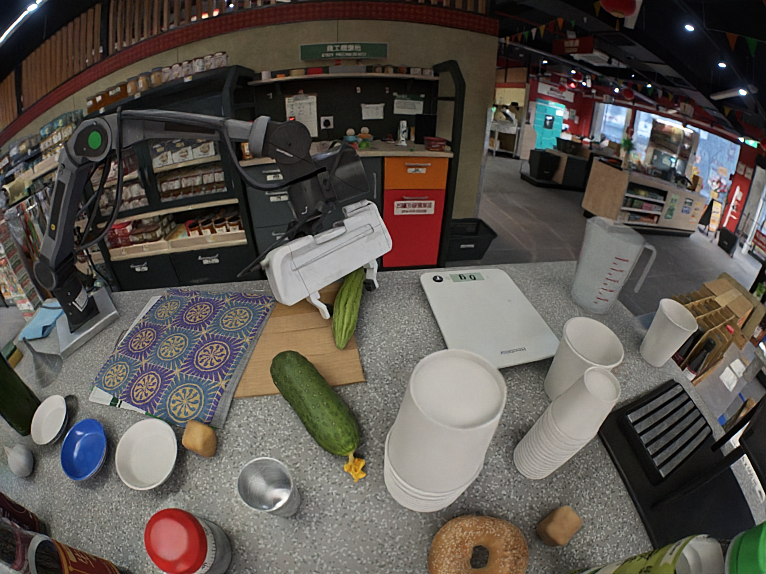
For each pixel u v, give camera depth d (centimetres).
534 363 35.9
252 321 40.4
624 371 33.2
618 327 41.1
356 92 173.1
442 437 13.7
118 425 23.7
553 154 450.2
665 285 210.2
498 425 28.6
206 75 120.5
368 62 164.1
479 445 14.4
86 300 35.7
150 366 31.4
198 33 125.3
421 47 161.3
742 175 322.2
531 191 426.2
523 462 23.4
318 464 24.9
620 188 273.4
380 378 34.3
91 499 14.7
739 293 60.0
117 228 149.7
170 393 28.4
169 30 115.9
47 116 107.5
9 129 86.2
